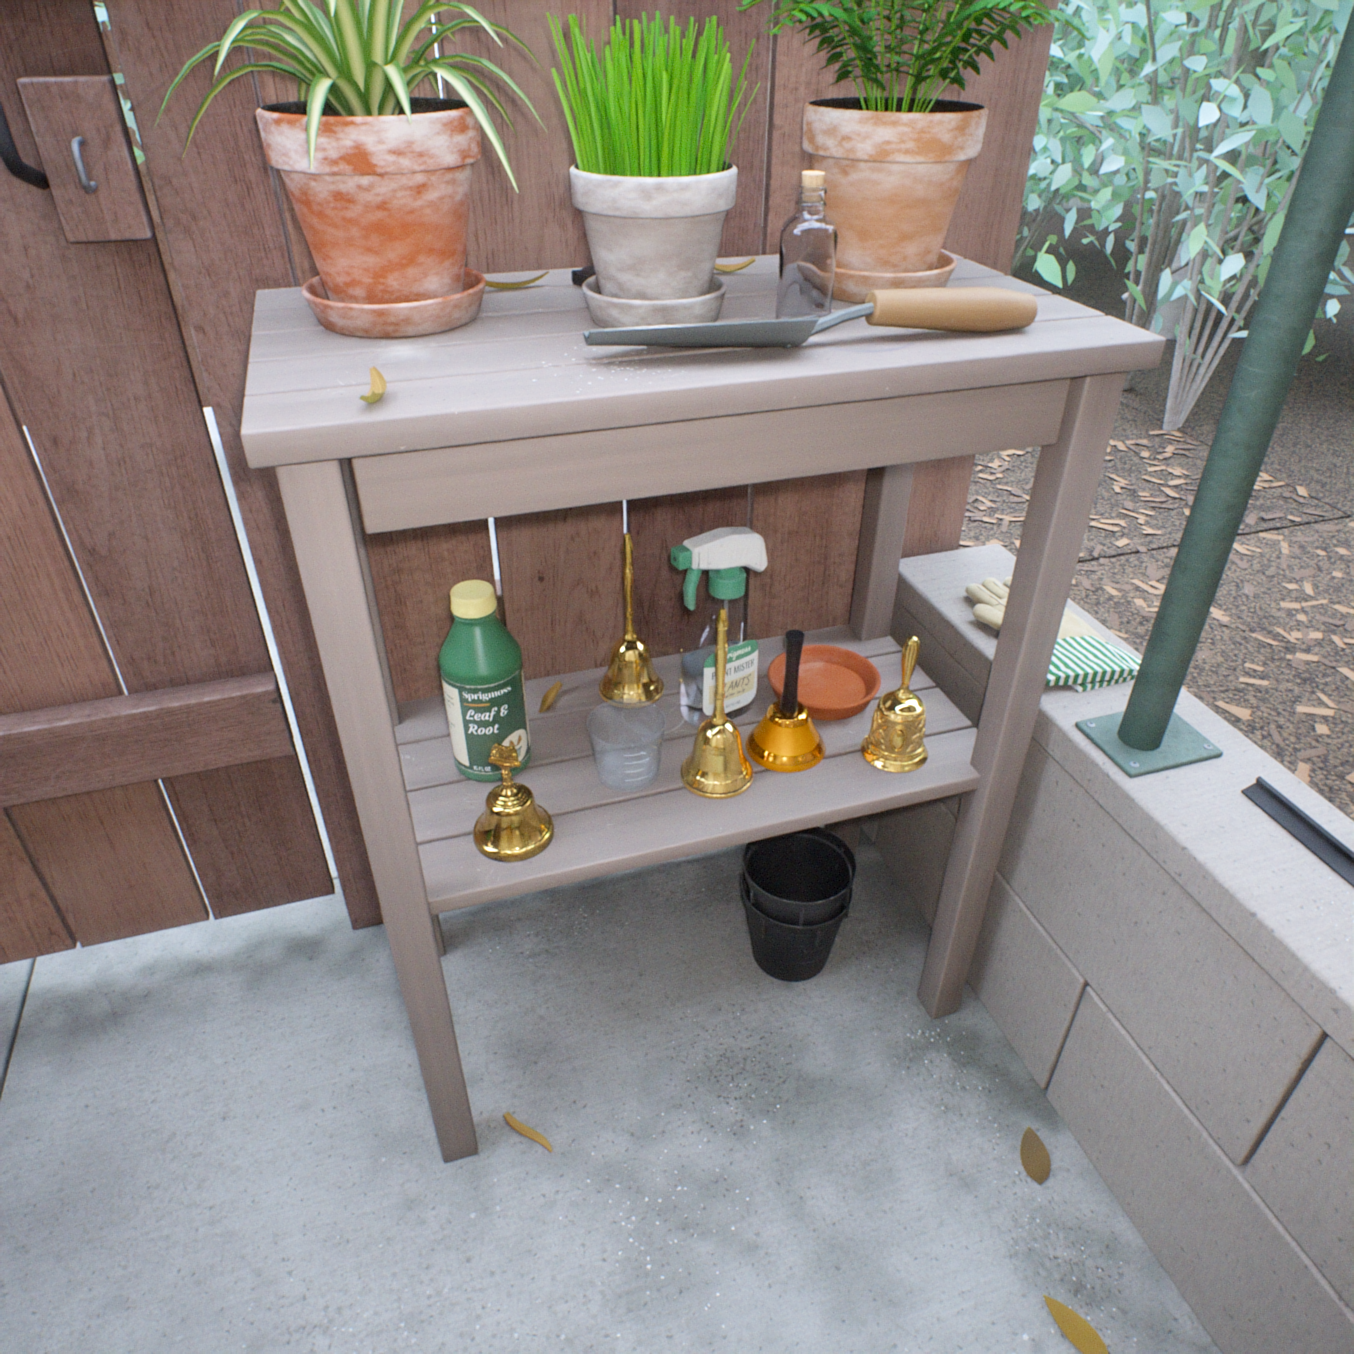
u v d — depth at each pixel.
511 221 0.856
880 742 0.952
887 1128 1.034
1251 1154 0.798
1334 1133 0.704
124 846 1.102
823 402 0.643
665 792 0.935
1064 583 0.823
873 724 0.957
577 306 0.761
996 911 1.095
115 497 0.896
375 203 0.635
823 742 0.978
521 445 0.619
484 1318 0.883
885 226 0.737
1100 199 2.318
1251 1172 0.789
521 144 0.825
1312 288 0.653
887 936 1.245
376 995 1.168
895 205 0.726
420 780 0.941
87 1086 1.068
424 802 0.915
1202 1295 0.872
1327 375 2.156
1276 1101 0.753
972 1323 0.882
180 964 1.203
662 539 1.079
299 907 1.280
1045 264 1.871
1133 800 0.840
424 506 0.621
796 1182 0.987
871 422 0.689
